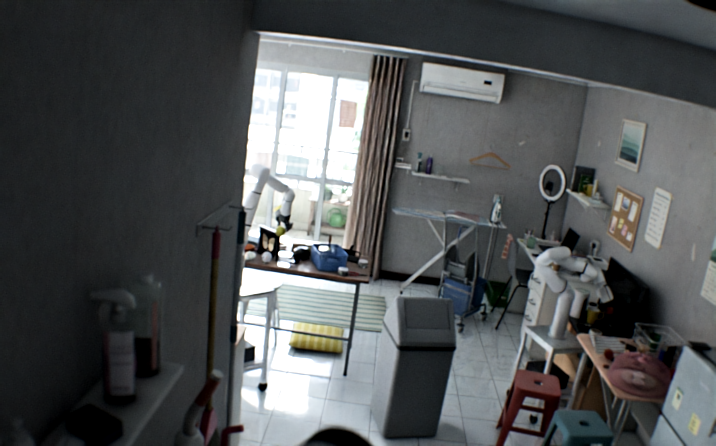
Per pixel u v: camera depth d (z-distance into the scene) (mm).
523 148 5892
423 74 5596
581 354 4086
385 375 3444
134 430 1048
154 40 1241
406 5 2005
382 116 5744
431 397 3385
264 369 3707
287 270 3927
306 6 2029
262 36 5804
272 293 3586
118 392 1114
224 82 1850
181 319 1758
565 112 5770
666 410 2274
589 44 1987
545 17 1977
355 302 3982
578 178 5253
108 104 1079
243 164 2293
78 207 1023
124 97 1145
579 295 4188
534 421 3704
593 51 1992
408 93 5845
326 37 2052
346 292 5730
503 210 6059
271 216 6323
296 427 3410
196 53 1535
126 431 1040
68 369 1048
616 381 2796
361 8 2019
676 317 3368
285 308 5151
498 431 3615
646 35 1959
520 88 5750
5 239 799
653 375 2937
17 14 729
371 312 5322
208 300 2050
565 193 5968
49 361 970
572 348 3637
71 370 1061
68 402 1055
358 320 5110
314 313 5132
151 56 1242
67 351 1038
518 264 5641
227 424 2362
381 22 2026
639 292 3608
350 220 5994
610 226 4686
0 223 780
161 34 1273
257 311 4994
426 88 5682
